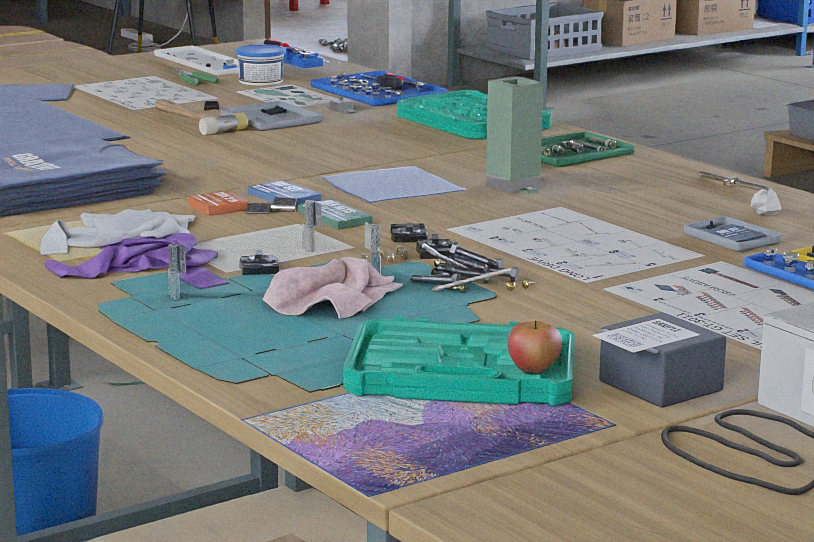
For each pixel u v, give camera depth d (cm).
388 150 357.4
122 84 415.6
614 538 193.2
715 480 207.8
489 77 829.3
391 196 324.3
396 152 355.9
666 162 349.9
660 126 738.3
